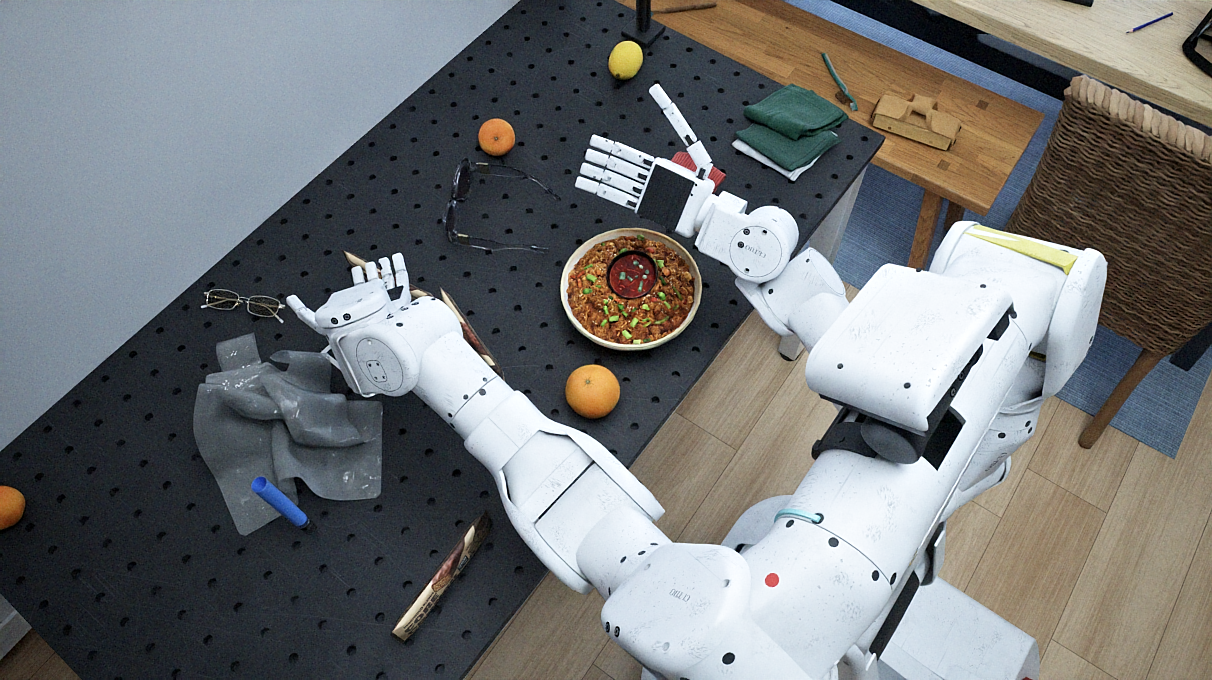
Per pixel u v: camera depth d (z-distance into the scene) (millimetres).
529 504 910
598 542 845
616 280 1271
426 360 921
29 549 1160
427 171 1463
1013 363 723
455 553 1088
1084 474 1996
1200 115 1577
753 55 2034
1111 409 1921
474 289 1347
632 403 1248
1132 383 1853
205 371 1286
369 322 964
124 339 1308
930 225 1985
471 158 1475
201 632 1104
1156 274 1569
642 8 1551
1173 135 1286
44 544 1163
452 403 922
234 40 1187
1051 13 1679
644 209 1139
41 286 1144
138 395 1269
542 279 1354
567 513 873
